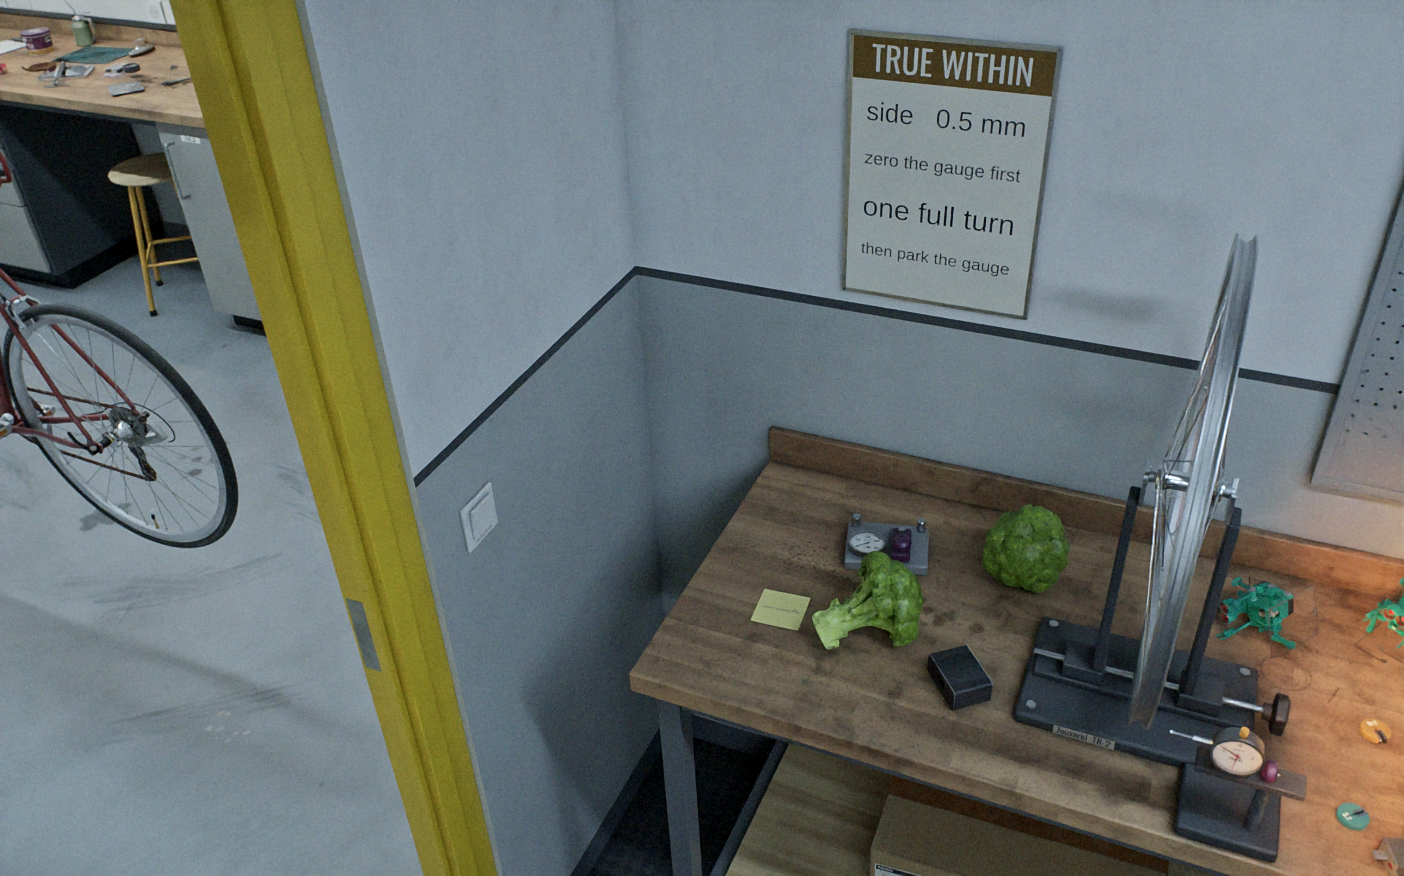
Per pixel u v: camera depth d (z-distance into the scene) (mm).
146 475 2877
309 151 1353
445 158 1573
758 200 1993
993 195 1810
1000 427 2044
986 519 2099
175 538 2949
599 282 2055
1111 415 1944
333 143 1377
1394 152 1562
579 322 2017
